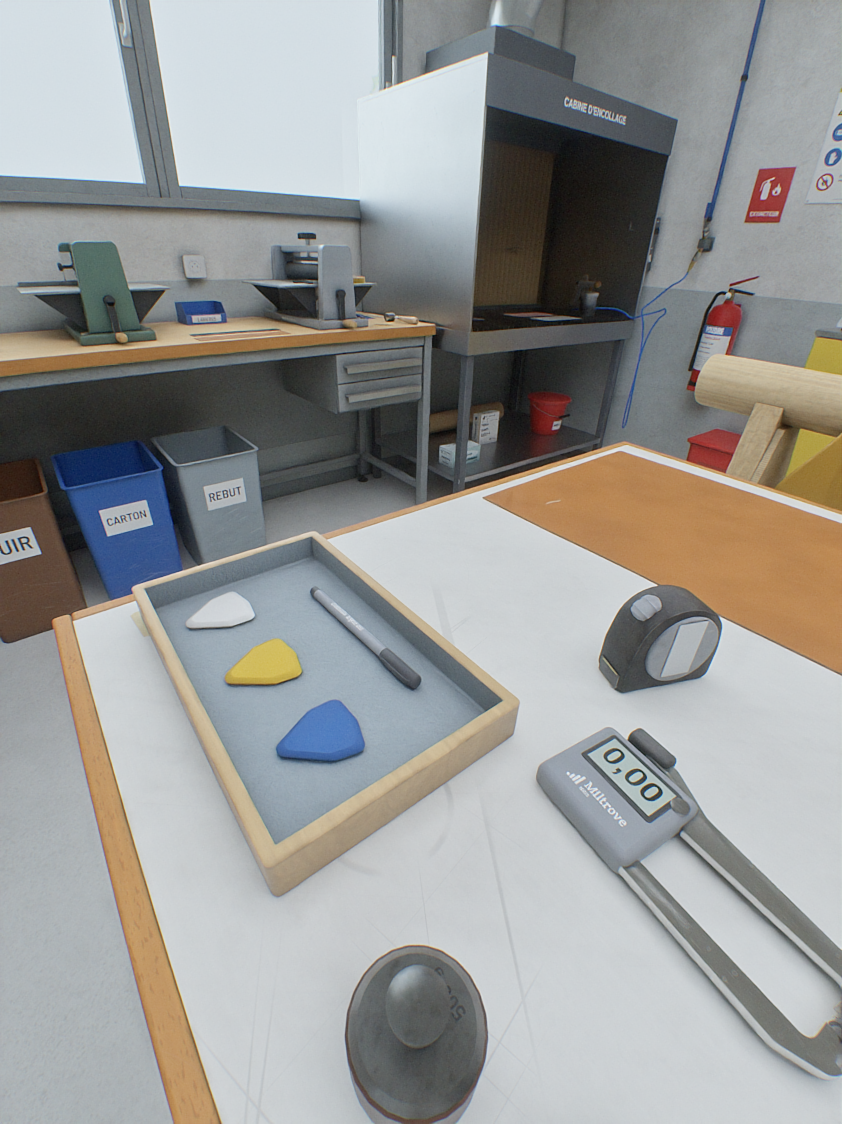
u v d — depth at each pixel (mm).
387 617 383
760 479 824
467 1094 151
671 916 213
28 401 1817
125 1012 856
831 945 203
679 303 2502
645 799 254
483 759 293
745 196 2140
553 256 2855
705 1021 190
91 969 907
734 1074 176
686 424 2667
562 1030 187
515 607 420
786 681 352
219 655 352
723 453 2251
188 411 2181
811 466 767
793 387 766
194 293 2044
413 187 1971
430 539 516
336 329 1889
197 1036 183
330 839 229
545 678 350
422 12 2079
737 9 1941
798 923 210
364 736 296
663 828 242
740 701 335
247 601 400
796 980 201
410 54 2128
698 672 346
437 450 2685
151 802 263
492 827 257
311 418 2560
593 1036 186
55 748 1320
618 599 433
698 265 2378
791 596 440
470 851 246
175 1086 170
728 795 275
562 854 246
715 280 2341
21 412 1818
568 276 2821
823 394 737
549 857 245
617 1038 185
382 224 2187
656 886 223
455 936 214
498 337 2087
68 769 1268
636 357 2770
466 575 460
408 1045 158
